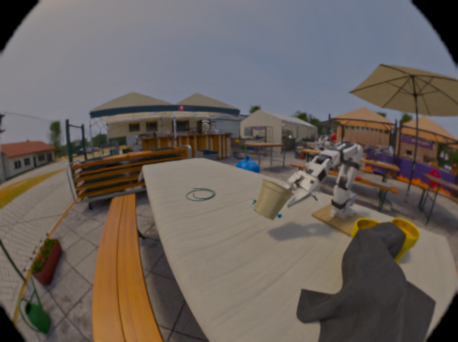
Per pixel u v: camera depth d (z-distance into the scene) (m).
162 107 4.260
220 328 0.150
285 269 0.266
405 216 1.239
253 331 0.140
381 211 1.585
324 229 0.382
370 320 0.065
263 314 0.170
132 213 1.041
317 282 0.216
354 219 0.383
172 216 0.476
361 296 0.098
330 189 2.707
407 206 1.381
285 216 0.479
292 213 0.495
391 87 1.297
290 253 0.311
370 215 0.392
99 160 1.932
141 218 1.807
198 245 0.347
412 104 1.178
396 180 3.074
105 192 2.004
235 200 0.620
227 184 0.823
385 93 1.544
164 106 4.287
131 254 0.624
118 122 5.688
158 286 0.867
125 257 0.595
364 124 5.382
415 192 1.939
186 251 0.321
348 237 0.323
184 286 0.235
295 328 0.135
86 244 1.120
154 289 0.834
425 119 1.768
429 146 2.296
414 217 1.073
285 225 0.427
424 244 0.148
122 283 0.442
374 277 0.107
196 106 4.897
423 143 2.614
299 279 0.234
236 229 0.422
